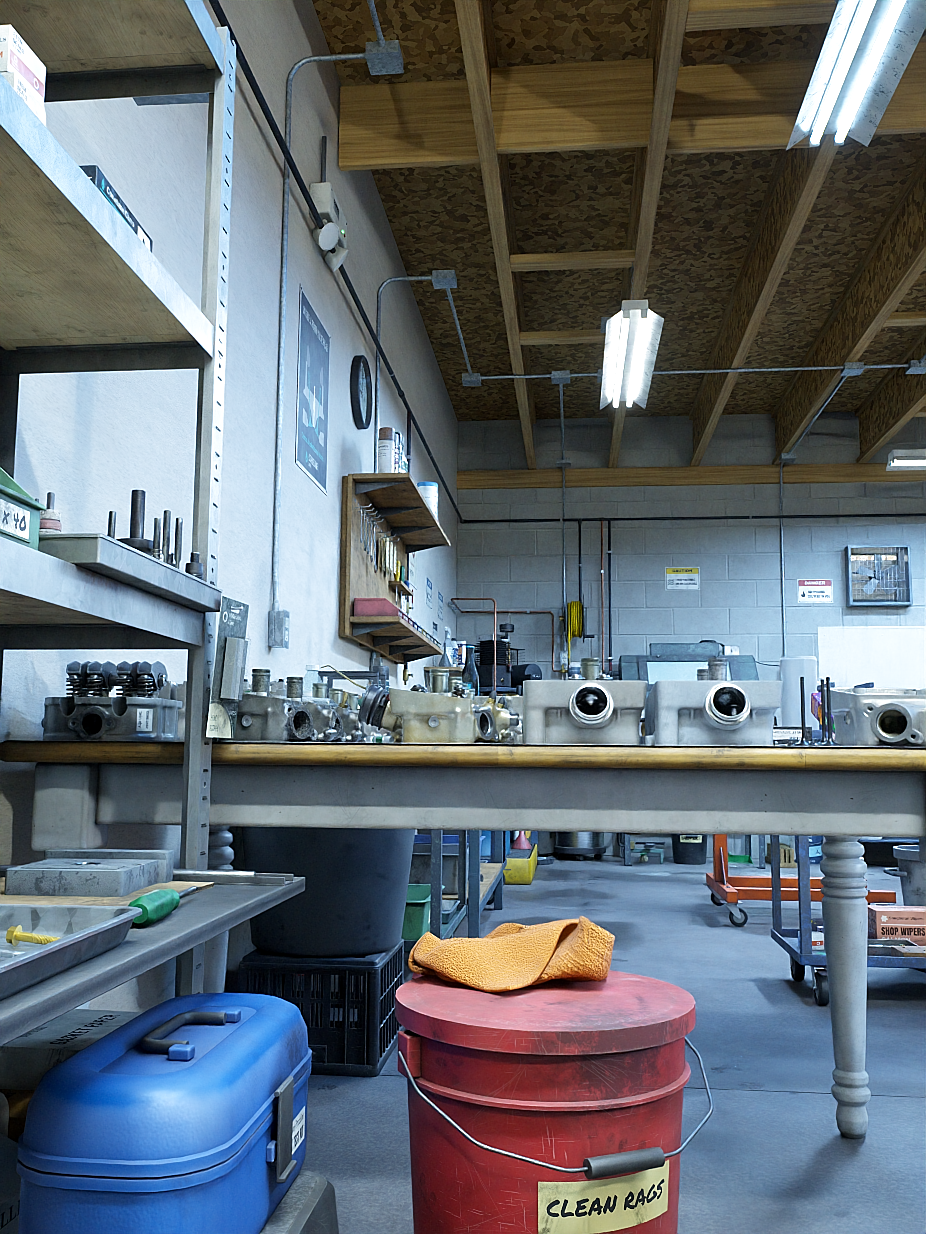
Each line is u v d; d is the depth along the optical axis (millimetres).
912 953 3248
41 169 1071
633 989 1190
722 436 8256
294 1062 1169
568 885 6211
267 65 3190
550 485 8314
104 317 1528
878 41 2831
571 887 6120
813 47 3974
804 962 3254
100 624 1574
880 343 6822
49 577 1083
